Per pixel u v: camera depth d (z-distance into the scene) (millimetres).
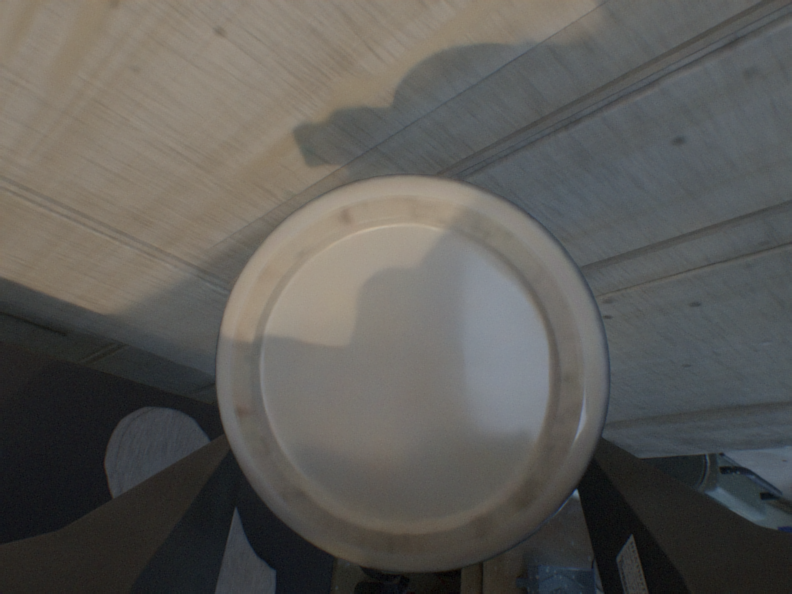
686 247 328
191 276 416
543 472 104
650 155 262
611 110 242
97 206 358
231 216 344
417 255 110
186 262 405
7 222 376
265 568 497
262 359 115
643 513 95
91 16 230
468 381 108
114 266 414
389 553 108
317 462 113
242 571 486
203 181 317
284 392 114
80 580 80
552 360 106
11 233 388
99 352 584
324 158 290
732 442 609
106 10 228
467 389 109
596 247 328
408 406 110
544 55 228
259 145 287
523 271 105
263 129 276
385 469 111
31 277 445
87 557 85
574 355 103
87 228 374
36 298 479
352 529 109
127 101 271
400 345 111
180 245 388
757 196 278
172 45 239
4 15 236
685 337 417
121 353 576
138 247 386
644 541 92
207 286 425
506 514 105
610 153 263
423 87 244
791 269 330
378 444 111
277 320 114
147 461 458
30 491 405
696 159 261
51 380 430
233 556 486
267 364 115
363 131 270
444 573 1306
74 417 435
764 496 1217
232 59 242
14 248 407
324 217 111
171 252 398
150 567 84
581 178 280
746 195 278
